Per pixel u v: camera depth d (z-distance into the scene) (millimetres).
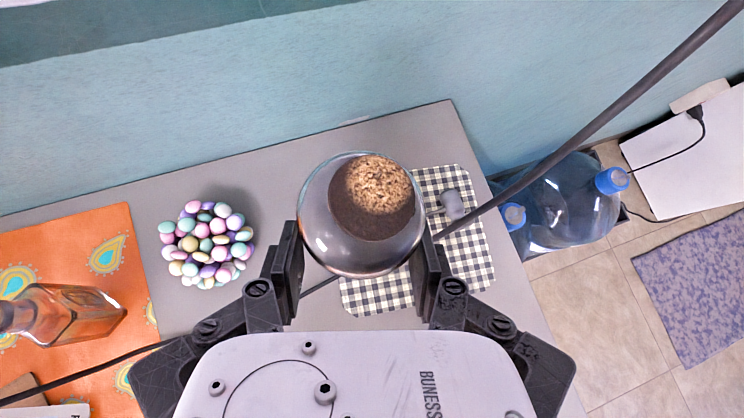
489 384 102
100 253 388
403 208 115
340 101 406
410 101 469
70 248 383
